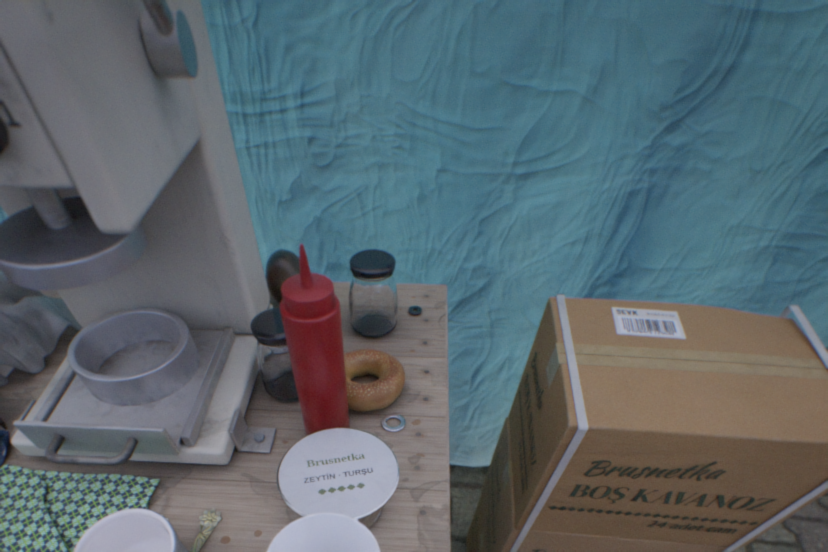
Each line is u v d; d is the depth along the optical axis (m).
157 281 0.508
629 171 0.764
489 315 1.001
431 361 0.587
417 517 0.460
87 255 0.363
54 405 0.488
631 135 0.723
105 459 0.425
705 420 0.549
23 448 0.485
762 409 0.557
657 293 0.918
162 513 0.467
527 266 0.909
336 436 0.441
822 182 0.758
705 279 0.898
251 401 0.553
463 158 0.769
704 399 0.568
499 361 1.106
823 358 0.603
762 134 0.694
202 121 0.384
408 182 0.808
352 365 0.545
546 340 0.685
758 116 0.675
